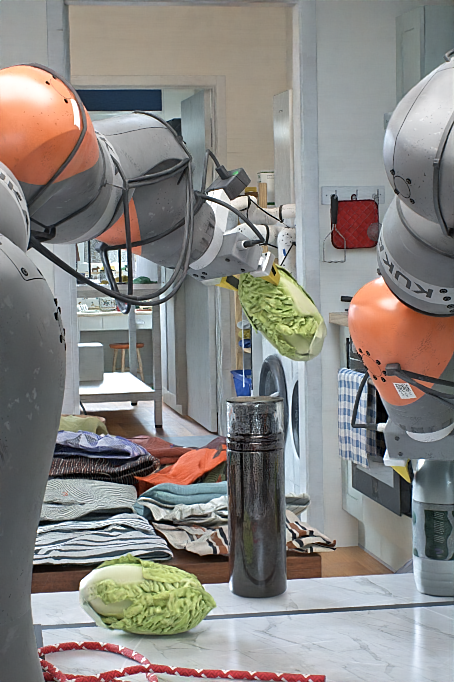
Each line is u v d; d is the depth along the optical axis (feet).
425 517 6.298
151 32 29.305
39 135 4.567
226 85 29.657
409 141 4.505
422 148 4.470
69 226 5.226
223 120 29.657
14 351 3.318
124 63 29.247
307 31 18.849
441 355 5.671
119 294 5.070
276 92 29.857
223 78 29.599
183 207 6.001
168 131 5.854
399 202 5.133
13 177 4.210
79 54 29.070
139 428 31.487
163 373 35.431
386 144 4.609
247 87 29.739
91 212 5.219
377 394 17.147
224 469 8.872
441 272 5.082
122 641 5.722
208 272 6.378
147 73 29.345
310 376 19.161
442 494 6.256
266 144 29.890
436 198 4.481
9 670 3.412
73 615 6.125
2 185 4.067
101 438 9.068
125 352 40.550
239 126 29.762
